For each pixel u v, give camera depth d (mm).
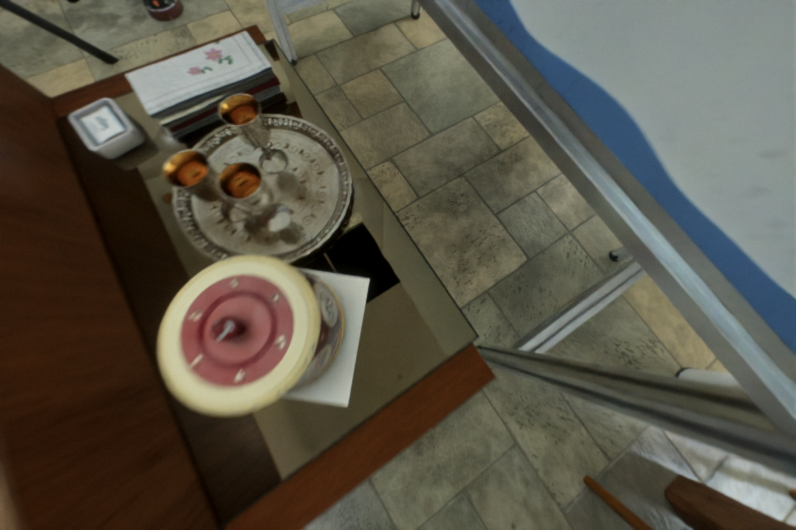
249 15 1134
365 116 1025
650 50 135
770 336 159
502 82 235
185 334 205
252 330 208
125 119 355
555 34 159
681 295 193
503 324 838
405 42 1144
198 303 212
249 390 197
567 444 756
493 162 1003
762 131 111
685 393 259
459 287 863
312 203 359
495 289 868
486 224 930
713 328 185
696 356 847
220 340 186
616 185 203
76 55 1024
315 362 241
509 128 1051
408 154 990
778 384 173
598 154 194
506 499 711
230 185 275
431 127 1030
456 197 953
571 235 940
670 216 167
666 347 849
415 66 1111
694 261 175
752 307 154
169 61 364
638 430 777
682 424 253
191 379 197
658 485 741
